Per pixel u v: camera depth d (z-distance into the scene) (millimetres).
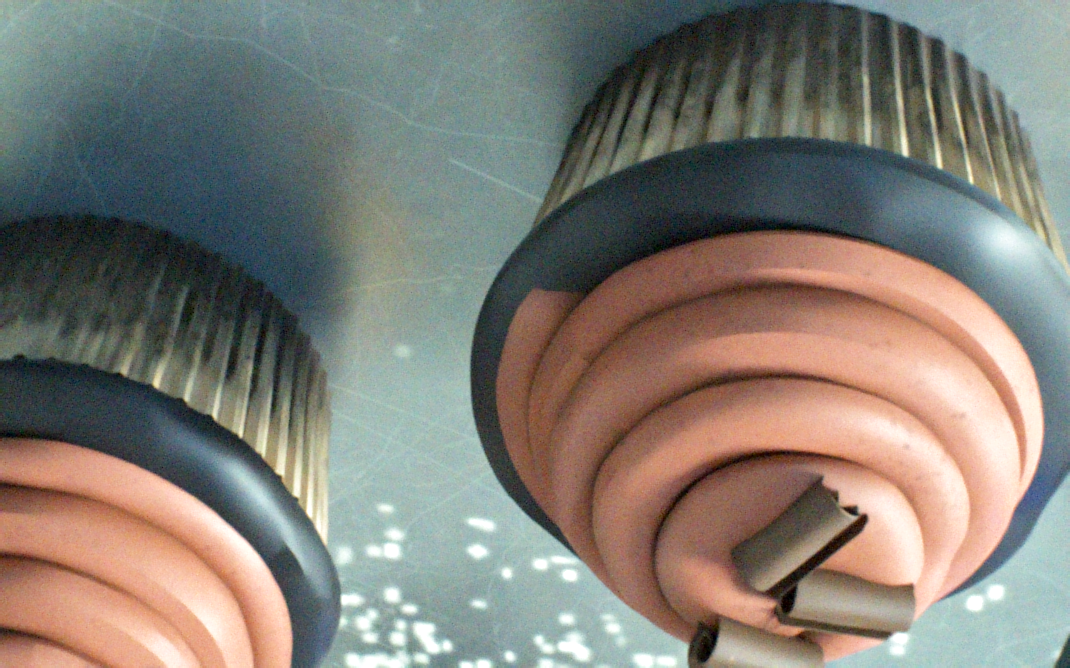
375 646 358
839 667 350
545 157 298
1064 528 328
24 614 279
